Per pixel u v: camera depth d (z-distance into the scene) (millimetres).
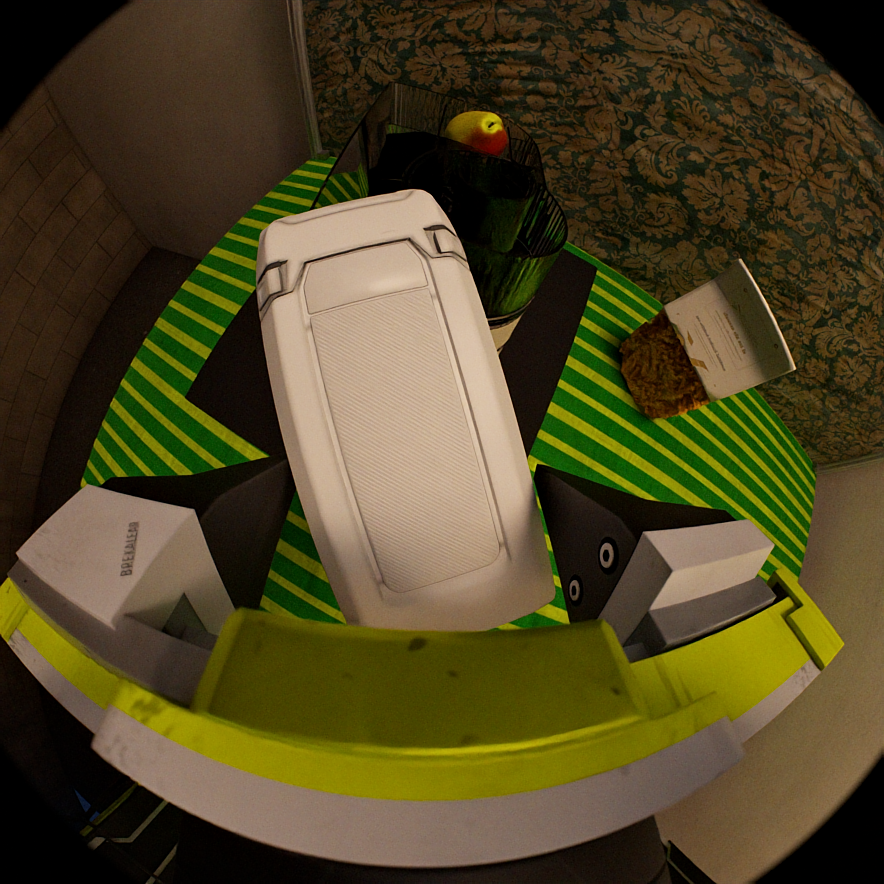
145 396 369
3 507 595
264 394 389
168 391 375
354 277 90
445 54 228
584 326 453
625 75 169
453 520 95
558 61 191
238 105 378
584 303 462
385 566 92
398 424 92
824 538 438
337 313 89
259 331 404
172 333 391
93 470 335
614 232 415
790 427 476
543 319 447
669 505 70
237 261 423
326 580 357
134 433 357
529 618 370
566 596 80
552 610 374
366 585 91
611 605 59
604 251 462
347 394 90
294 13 137
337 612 350
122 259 1104
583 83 209
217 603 51
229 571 58
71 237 655
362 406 91
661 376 375
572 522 83
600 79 192
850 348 228
